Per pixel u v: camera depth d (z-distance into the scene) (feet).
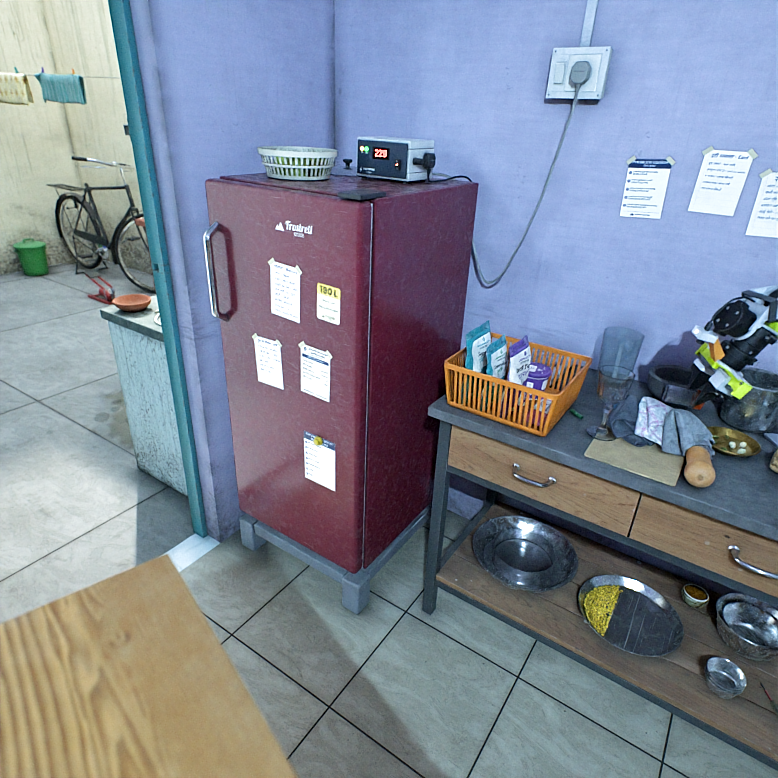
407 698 5.134
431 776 4.550
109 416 9.457
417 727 4.900
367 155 5.173
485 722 4.967
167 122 4.715
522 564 5.926
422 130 5.833
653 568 5.968
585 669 5.489
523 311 5.912
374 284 4.429
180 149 4.883
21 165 16.193
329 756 4.654
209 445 6.203
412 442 5.907
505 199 5.593
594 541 6.306
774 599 3.843
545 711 5.085
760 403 4.459
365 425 4.963
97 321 13.456
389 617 5.938
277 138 5.761
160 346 6.613
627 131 4.781
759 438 4.537
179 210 5.044
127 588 2.112
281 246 4.596
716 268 4.769
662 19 4.384
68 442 8.696
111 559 6.528
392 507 5.957
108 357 11.613
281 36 5.444
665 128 4.620
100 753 1.584
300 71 5.764
